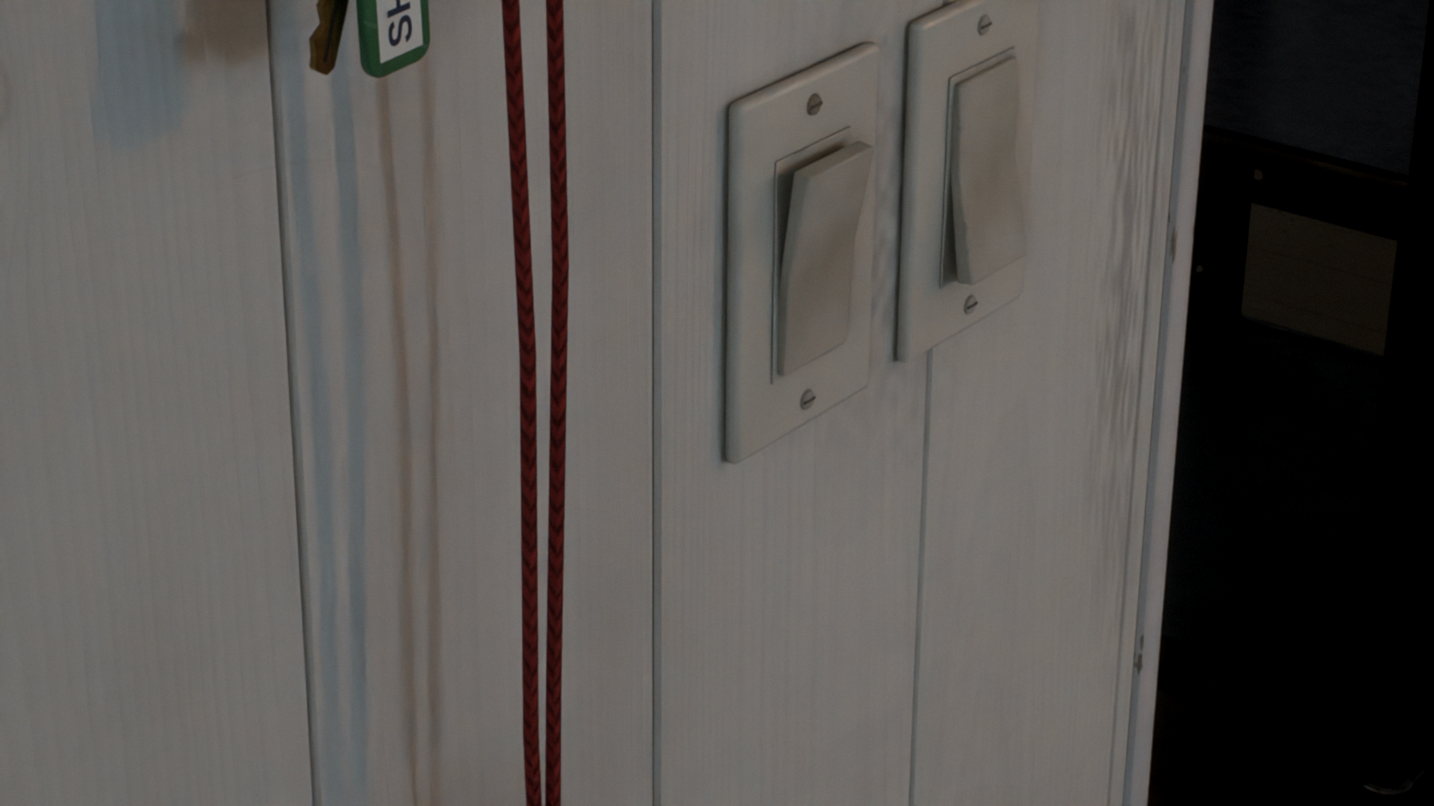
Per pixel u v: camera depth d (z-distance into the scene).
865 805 1.043
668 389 0.879
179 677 0.745
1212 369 3.192
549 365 0.831
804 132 0.888
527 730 0.808
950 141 0.954
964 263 0.968
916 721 1.057
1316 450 3.027
